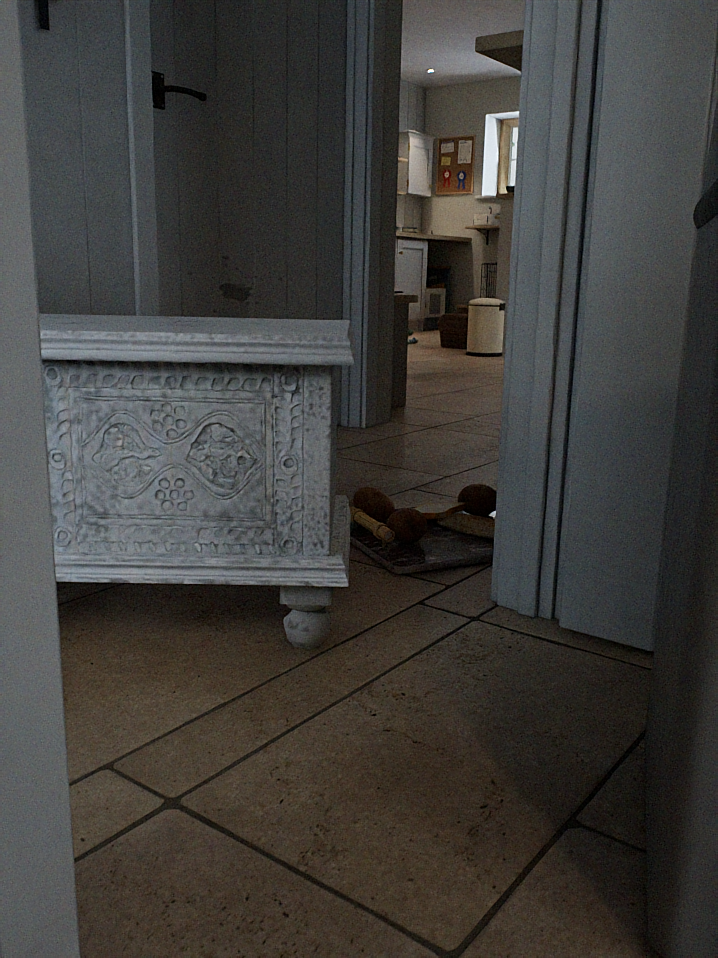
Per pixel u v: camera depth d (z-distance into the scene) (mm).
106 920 744
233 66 2477
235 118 2514
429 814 899
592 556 1305
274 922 746
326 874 806
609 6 1154
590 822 892
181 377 1174
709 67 1094
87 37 2011
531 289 1335
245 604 1451
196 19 2348
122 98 2111
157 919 746
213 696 1137
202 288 2513
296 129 2723
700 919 676
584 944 729
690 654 643
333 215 2929
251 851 837
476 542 1757
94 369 1171
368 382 3076
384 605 1460
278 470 1206
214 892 780
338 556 1234
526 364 1361
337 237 2964
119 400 1181
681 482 807
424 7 6072
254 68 2542
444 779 962
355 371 3070
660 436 1212
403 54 7394
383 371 3170
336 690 1161
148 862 818
